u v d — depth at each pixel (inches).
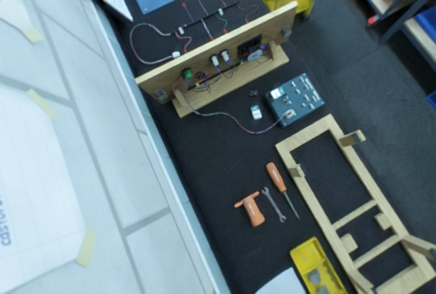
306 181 31.15
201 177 31.36
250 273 28.52
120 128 20.76
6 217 8.36
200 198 30.70
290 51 35.90
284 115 28.90
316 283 27.31
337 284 28.10
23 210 8.99
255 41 30.49
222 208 30.38
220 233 29.64
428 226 62.51
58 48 17.61
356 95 71.66
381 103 70.98
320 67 74.04
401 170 66.07
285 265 28.71
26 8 16.45
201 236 26.11
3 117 10.19
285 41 35.66
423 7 79.20
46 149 11.44
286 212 30.21
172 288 16.06
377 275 28.42
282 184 30.27
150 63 35.39
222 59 30.63
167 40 36.50
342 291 27.43
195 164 31.79
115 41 32.67
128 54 35.08
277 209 30.16
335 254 28.98
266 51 32.34
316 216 29.41
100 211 12.97
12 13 14.53
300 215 30.11
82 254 10.43
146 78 25.84
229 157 31.99
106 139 17.44
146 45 36.31
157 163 25.40
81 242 10.69
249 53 29.87
